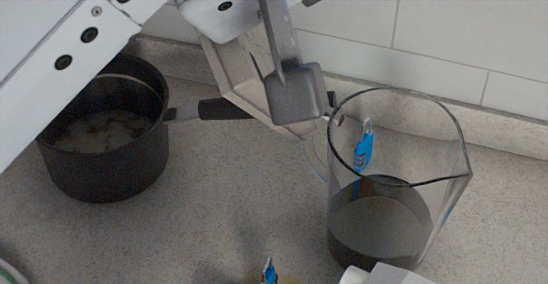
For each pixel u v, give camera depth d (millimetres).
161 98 786
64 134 829
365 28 767
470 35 732
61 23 291
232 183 789
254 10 418
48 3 288
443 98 799
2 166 323
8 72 293
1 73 293
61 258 727
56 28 292
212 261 725
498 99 777
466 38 736
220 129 839
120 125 837
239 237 744
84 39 299
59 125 820
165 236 745
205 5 396
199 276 714
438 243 737
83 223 755
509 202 769
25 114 308
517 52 728
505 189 780
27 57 293
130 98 833
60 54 297
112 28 306
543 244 733
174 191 782
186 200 774
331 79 820
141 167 749
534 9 687
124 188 757
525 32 708
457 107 792
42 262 724
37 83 300
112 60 801
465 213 760
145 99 821
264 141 827
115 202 773
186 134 835
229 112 723
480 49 740
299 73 345
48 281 709
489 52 739
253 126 842
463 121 803
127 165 733
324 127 840
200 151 818
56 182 771
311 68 346
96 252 732
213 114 729
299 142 555
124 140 822
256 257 728
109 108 846
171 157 813
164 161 790
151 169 766
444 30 738
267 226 752
